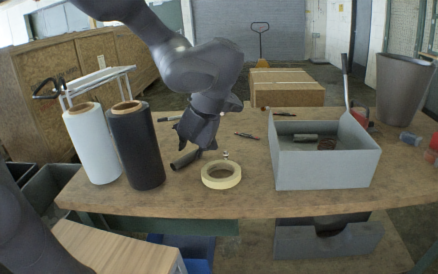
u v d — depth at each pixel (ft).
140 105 1.796
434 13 6.660
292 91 6.600
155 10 19.537
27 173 3.816
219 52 1.504
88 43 8.304
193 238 4.121
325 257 3.446
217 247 3.930
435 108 8.565
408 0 9.470
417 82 2.344
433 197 1.679
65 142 7.213
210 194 2.006
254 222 4.381
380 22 10.788
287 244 3.292
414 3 9.481
